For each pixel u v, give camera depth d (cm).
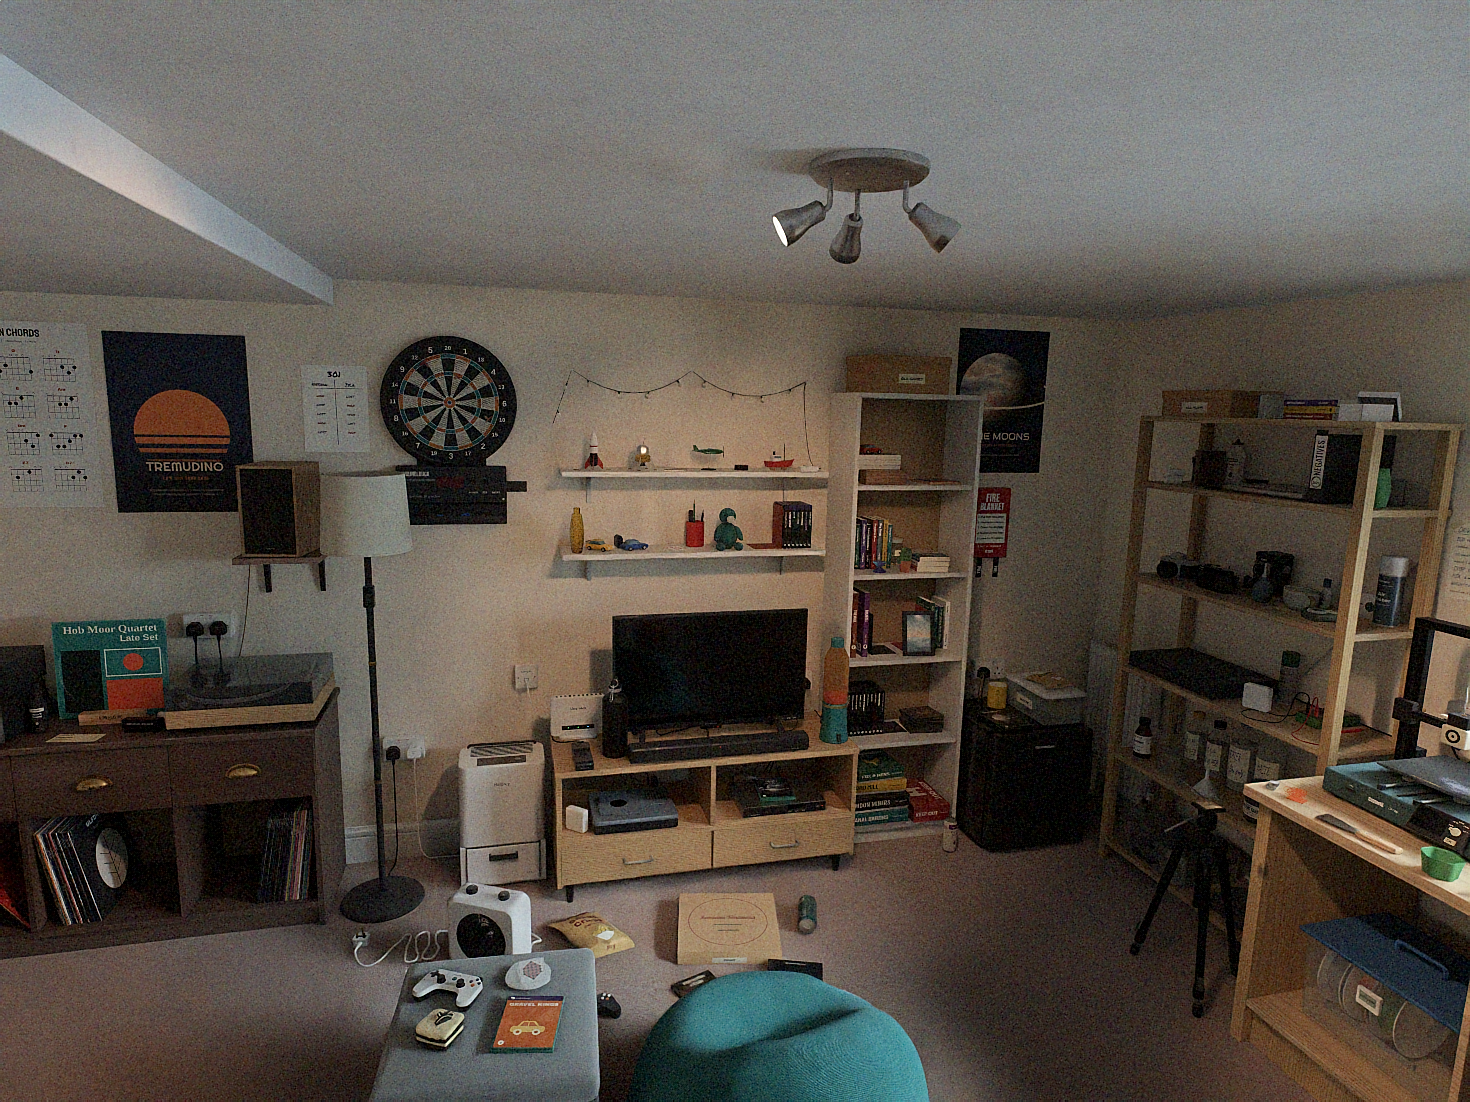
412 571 316.0
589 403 321.8
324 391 298.8
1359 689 271.5
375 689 289.7
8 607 286.0
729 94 110.1
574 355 317.7
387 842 328.4
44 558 286.3
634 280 281.7
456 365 304.9
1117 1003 258.7
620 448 327.4
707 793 311.1
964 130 122.2
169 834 306.9
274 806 286.1
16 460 279.5
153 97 116.1
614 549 323.4
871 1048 180.0
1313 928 232.9
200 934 280.7
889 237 200.6
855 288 288.9
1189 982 269.1
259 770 272.9
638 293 315.5
